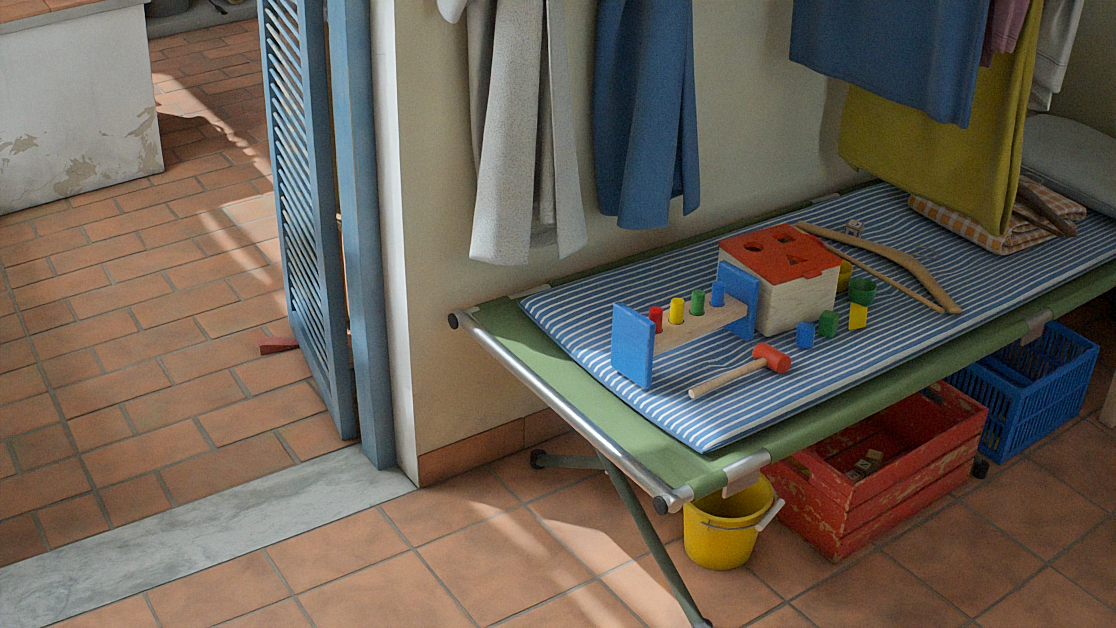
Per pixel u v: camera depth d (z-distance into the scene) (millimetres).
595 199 2186
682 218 2351
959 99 1897
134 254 3086
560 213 1911
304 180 2203
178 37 4810
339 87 1905
